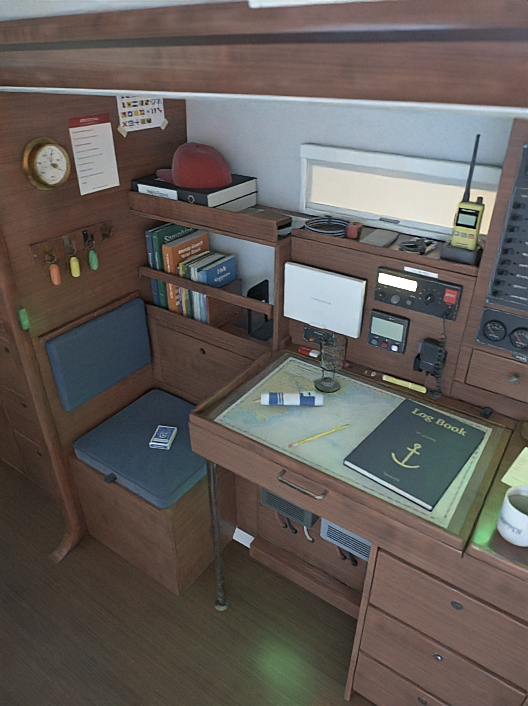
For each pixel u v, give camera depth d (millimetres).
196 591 1781
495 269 1168
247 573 1843
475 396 1344
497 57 566
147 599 1753
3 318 1442
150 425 1801
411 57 617
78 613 1707
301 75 710
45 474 2000
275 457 1159
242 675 1542
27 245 1409
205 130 1733
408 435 1219
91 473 1716
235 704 1473
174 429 1751
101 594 1767
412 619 1143
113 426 1798
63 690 1500
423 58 610
